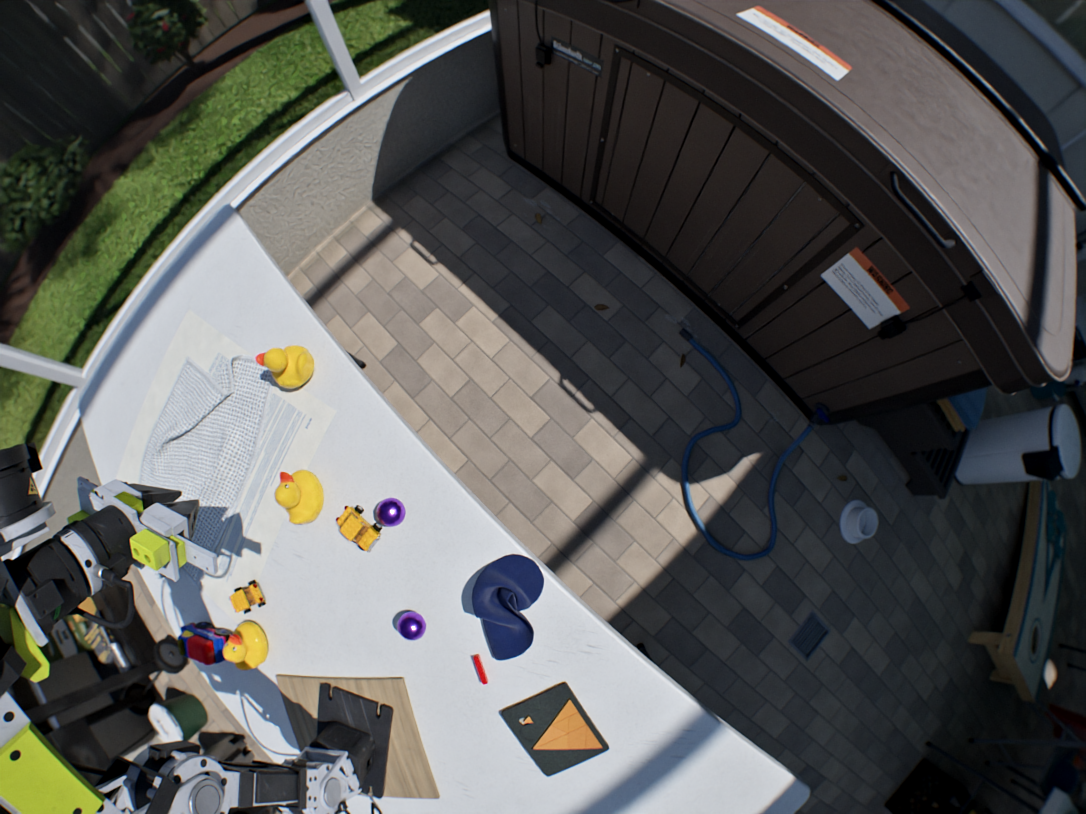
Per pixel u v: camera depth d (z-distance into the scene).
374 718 0.468
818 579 1.203
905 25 0.572
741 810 0.438
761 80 0.547
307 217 1.296
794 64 0.495
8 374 1.380
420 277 1.421
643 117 0.876
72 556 0.158
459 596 0.525
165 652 1.030
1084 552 1.113
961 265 0.469
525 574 0.528
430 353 1.364
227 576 0.523
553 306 1.395
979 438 1.103
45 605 0.115
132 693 0.969
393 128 1.274
